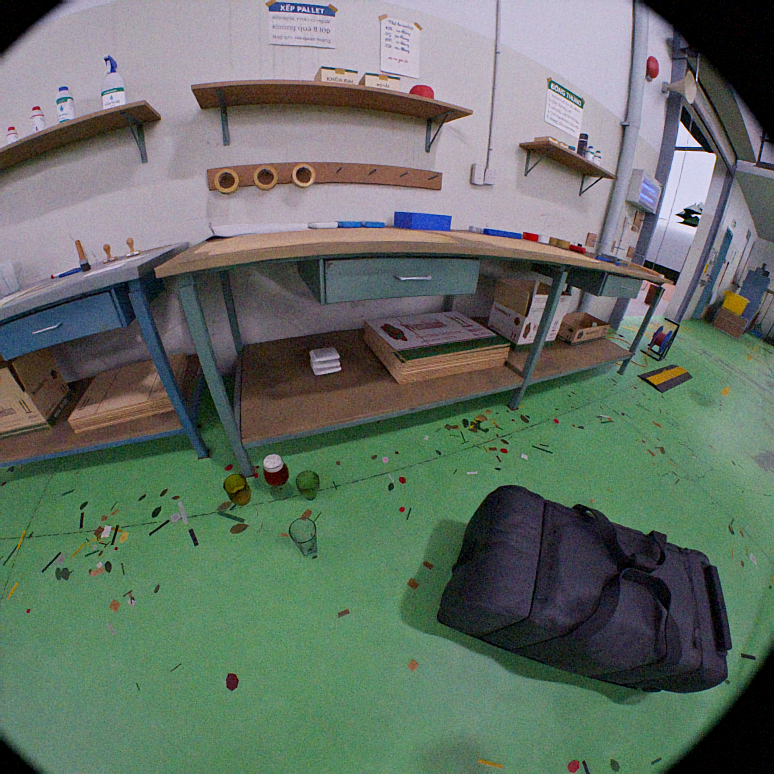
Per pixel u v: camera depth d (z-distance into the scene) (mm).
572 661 374
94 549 713
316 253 606
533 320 1372
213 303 1346
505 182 1368
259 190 1096
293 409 1054
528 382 1258
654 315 3391
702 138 1511
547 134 1203
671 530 713
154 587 658
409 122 1059
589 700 381
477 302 1866
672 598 328
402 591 702
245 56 701
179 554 757
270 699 465
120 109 568
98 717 331
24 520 730
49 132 497
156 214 998
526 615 402
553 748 313
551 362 1384
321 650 572
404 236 776
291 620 633
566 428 1234
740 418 1215
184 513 880
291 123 947
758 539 533
